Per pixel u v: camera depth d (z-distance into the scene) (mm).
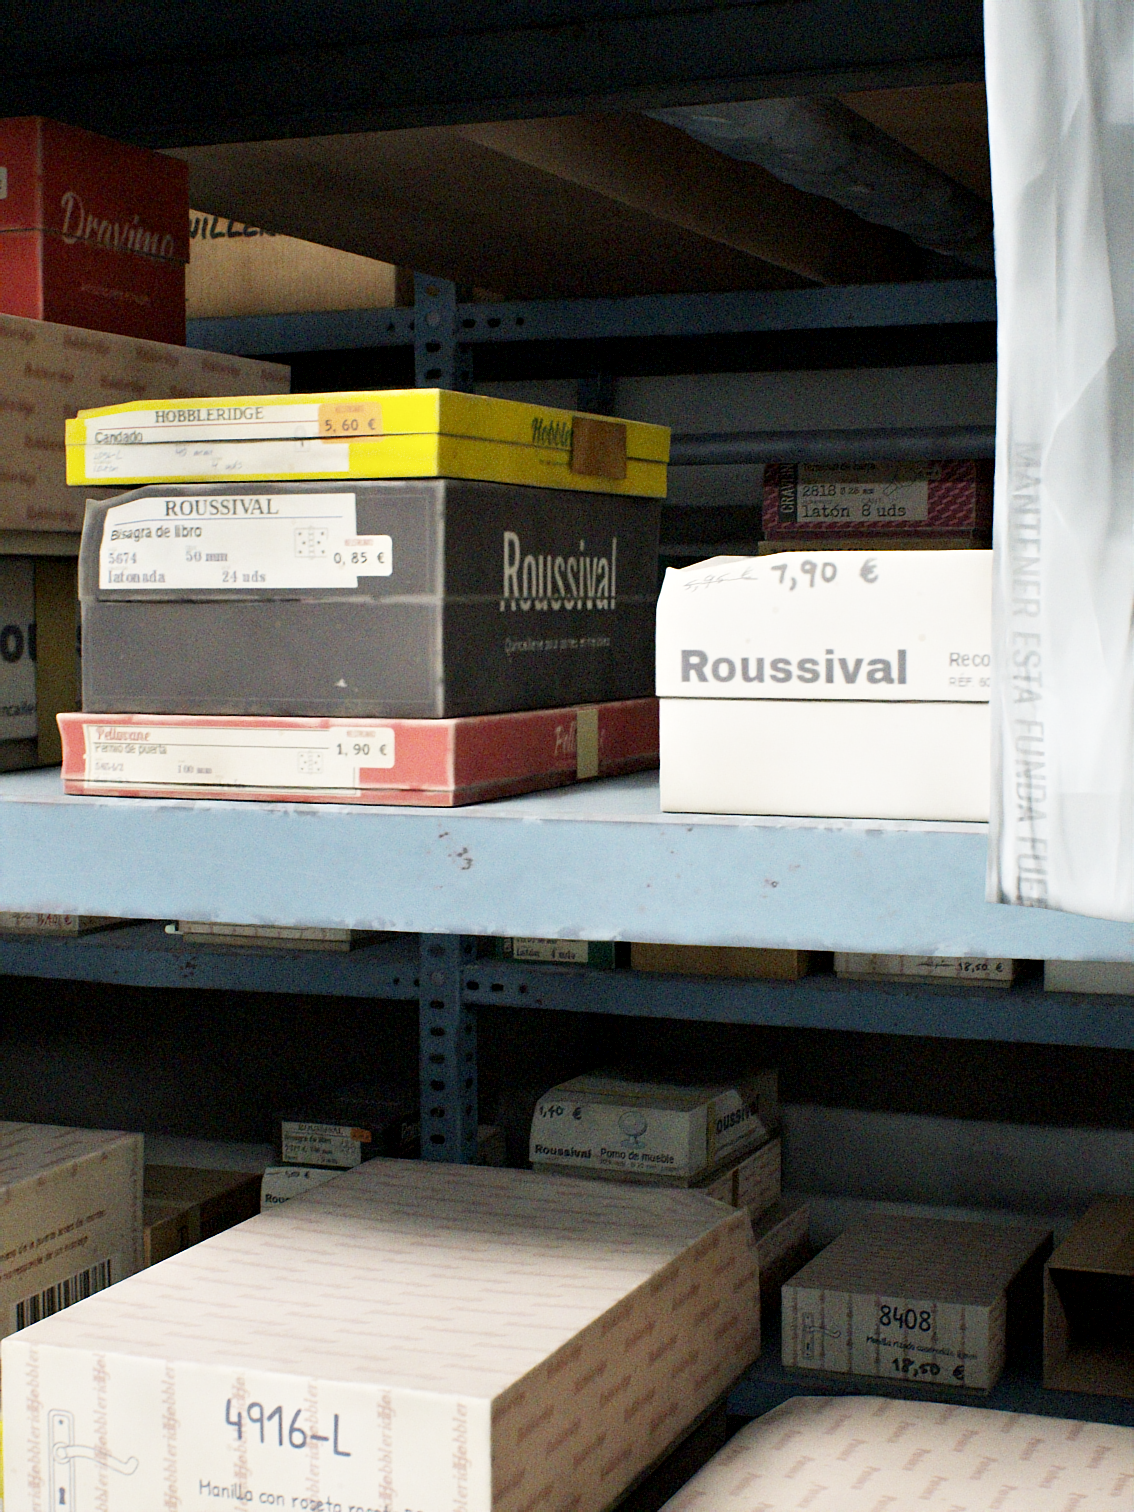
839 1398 973
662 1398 888
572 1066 2664
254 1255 904
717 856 705
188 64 1201
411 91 1157
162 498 771
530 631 801
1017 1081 2481
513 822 728
